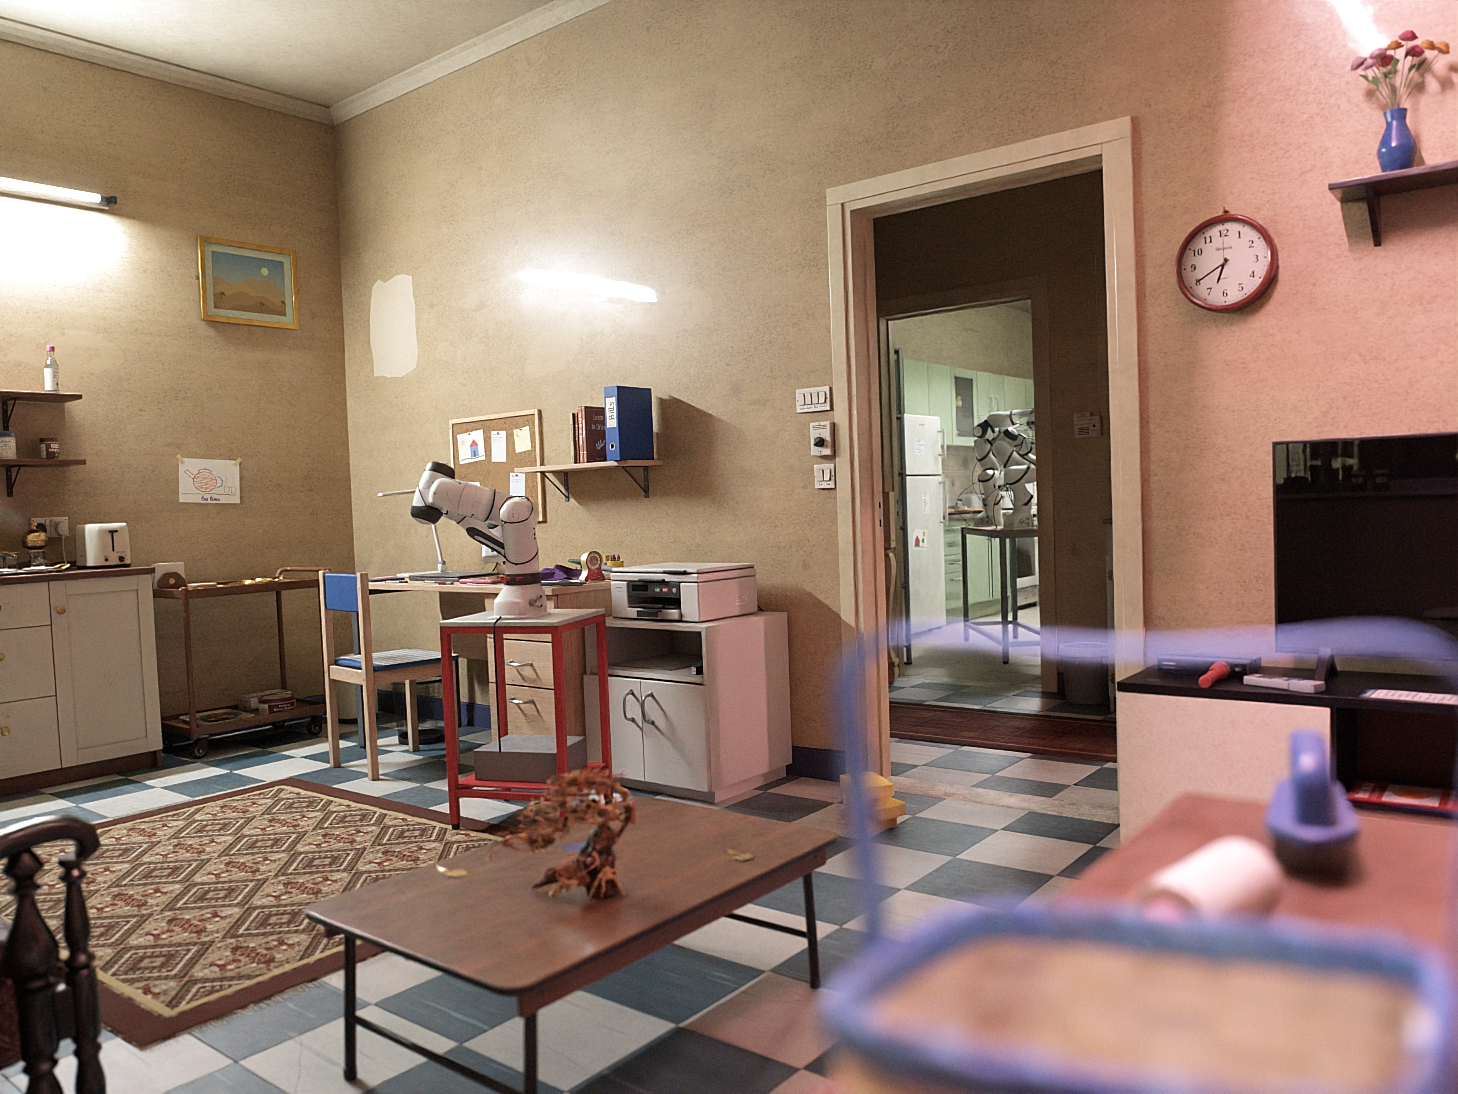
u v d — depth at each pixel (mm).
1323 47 2862
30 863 1668
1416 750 2746
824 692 3989
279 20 4609
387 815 3717
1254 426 3031
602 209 4541
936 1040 320
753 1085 1905
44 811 3908
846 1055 341
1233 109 3012
